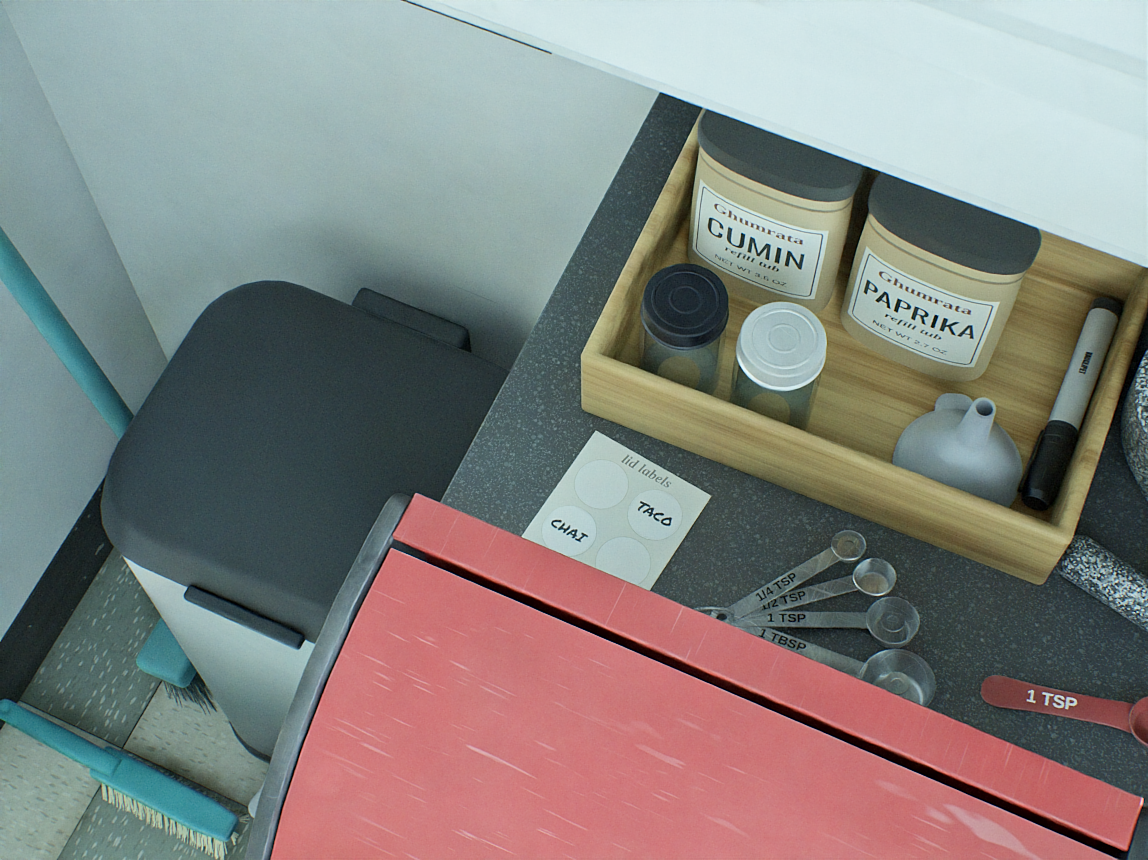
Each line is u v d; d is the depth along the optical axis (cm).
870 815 70.0
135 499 129.6
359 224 141.8
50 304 137.9
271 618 129.0
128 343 178.4
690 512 94.2
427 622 73.8
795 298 97.3
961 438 90.1
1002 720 89.0
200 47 128.6
